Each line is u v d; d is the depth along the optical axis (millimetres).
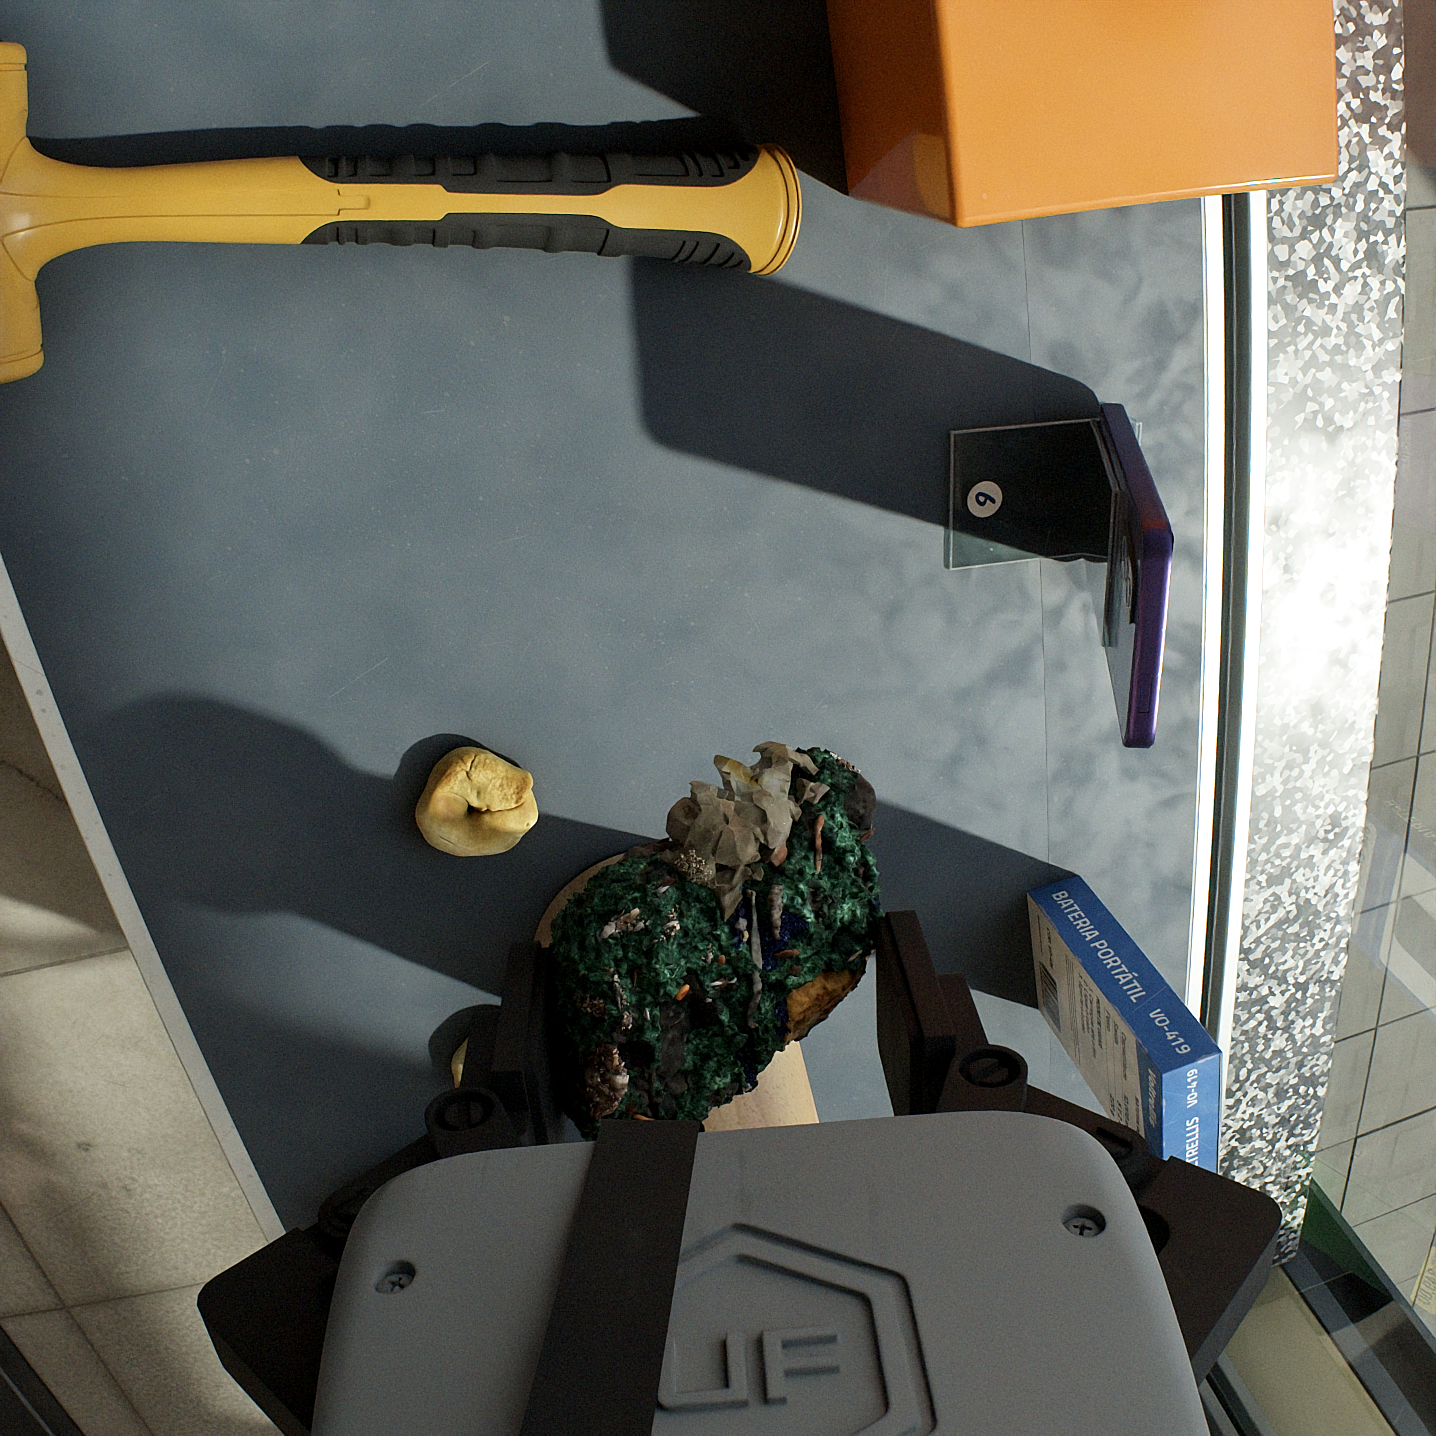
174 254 445
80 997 1199
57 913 1157
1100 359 534
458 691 541
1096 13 368
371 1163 640
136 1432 1478
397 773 551
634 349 495
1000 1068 204
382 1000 599
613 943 218
